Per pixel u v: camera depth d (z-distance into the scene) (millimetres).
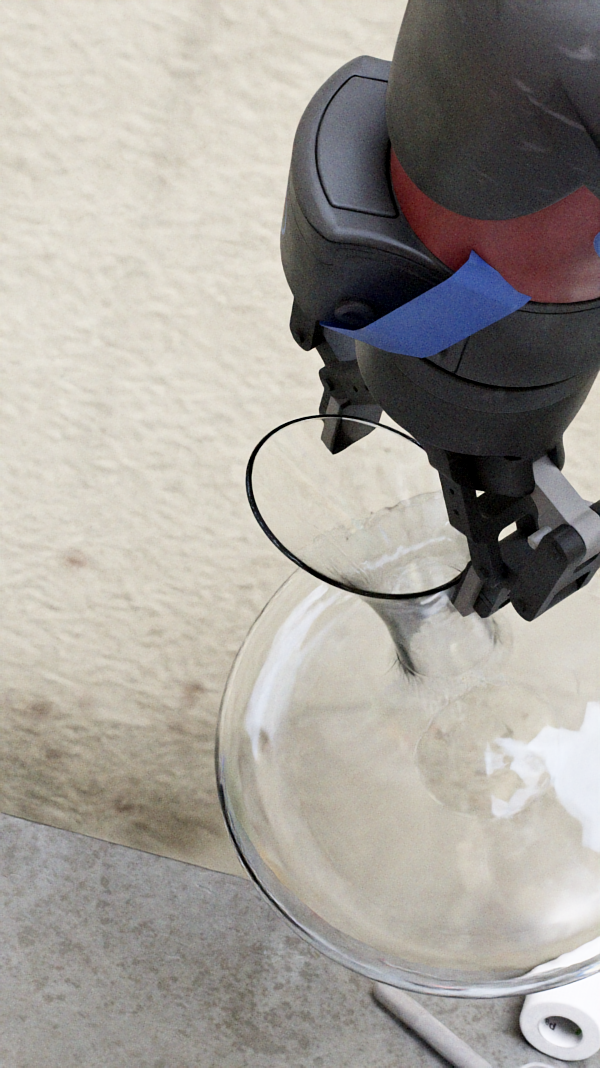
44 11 1095
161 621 1316
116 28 1095
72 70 1111
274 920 1386
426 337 739
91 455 1250
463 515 853
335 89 737
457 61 639
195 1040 1319
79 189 1151
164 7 1086
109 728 1371
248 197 1141
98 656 1338
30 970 1325
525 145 640
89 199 1153
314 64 1093
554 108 627
